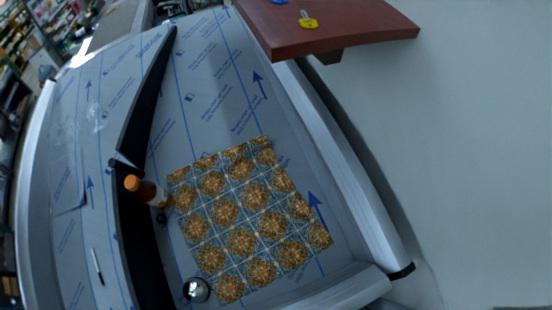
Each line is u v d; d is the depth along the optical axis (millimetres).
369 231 442
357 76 485
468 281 263
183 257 557
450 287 317
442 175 320
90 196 629
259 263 554
